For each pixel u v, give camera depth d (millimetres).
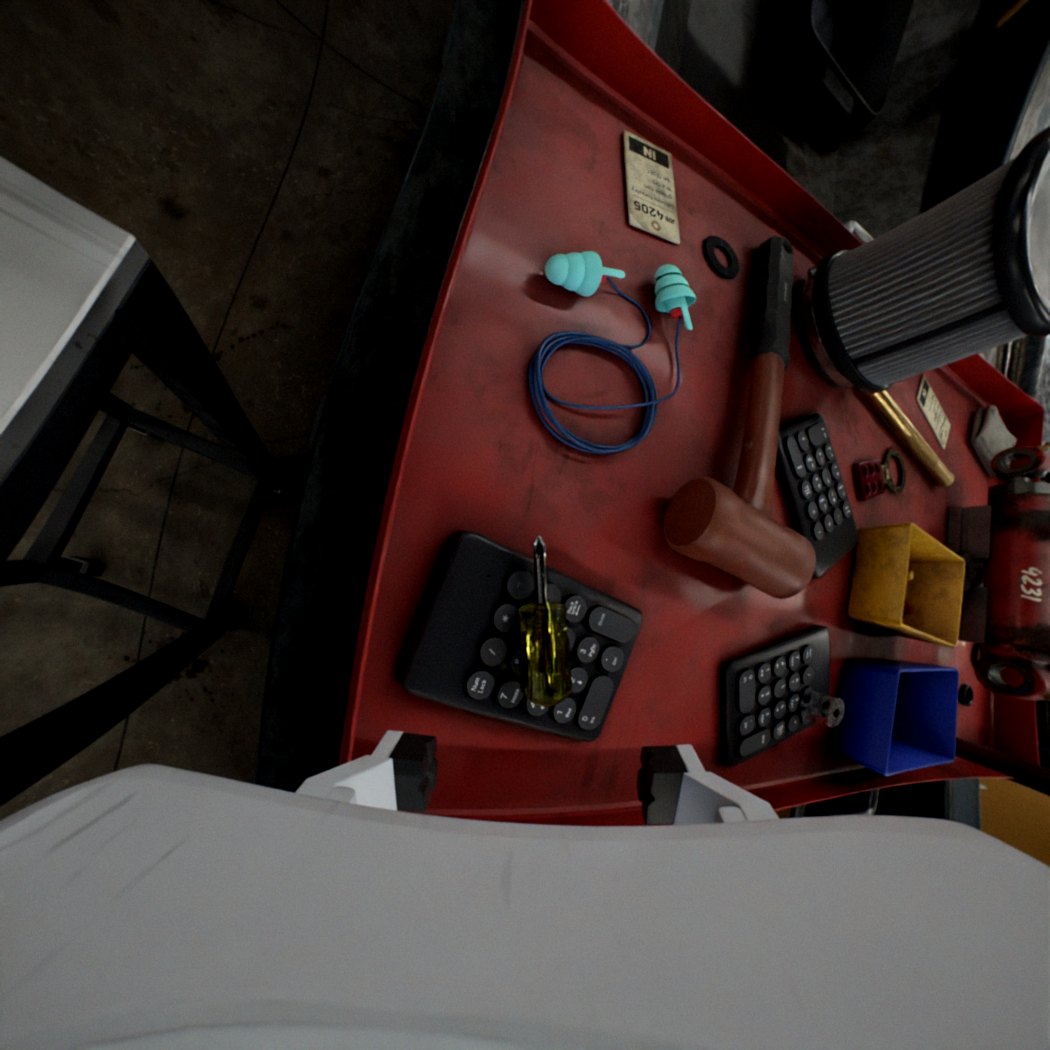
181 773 85
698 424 334
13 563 679
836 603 407
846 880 64
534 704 257
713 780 107
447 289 221
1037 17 671
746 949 54
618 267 311
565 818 274
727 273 354
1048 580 460
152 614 792
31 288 174
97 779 80
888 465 457
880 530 397
